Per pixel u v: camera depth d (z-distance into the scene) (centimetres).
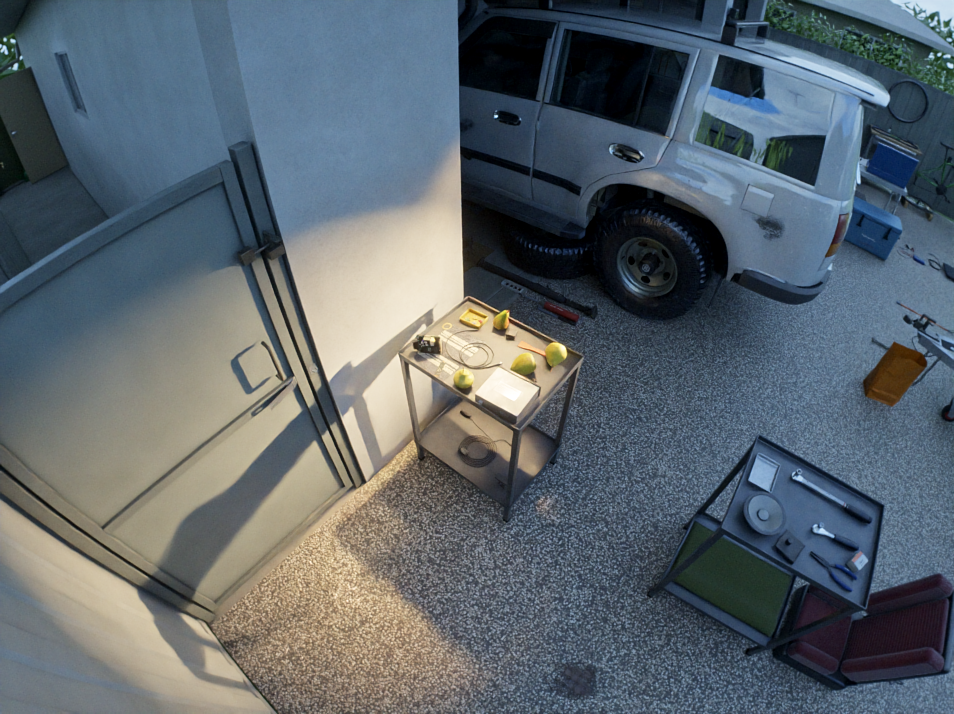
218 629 172.3
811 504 135.5
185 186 98.0
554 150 288.8
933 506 203.3
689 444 248.4
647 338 309.3
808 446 242.9
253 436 157.7
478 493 229.7
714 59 206.6
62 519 99.4
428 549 208.0
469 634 179.5
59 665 58.3
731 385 278.8
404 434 241.9
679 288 286.6
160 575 140.1
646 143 249.1
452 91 153.7
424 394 239.8
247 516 172.1
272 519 186.7
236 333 133.4
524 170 312.4
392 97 134.5
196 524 149.5
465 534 213.8
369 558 203.7
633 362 293.6
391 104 135.7
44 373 85.6
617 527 215.0
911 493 212.0
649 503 223.6
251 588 188.4
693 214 288.5
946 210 503.3
